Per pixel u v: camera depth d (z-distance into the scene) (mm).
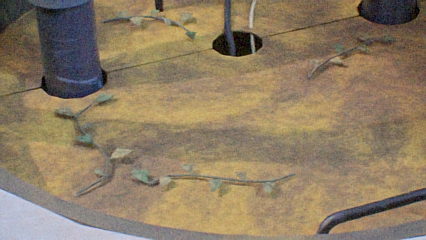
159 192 999
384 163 1020
